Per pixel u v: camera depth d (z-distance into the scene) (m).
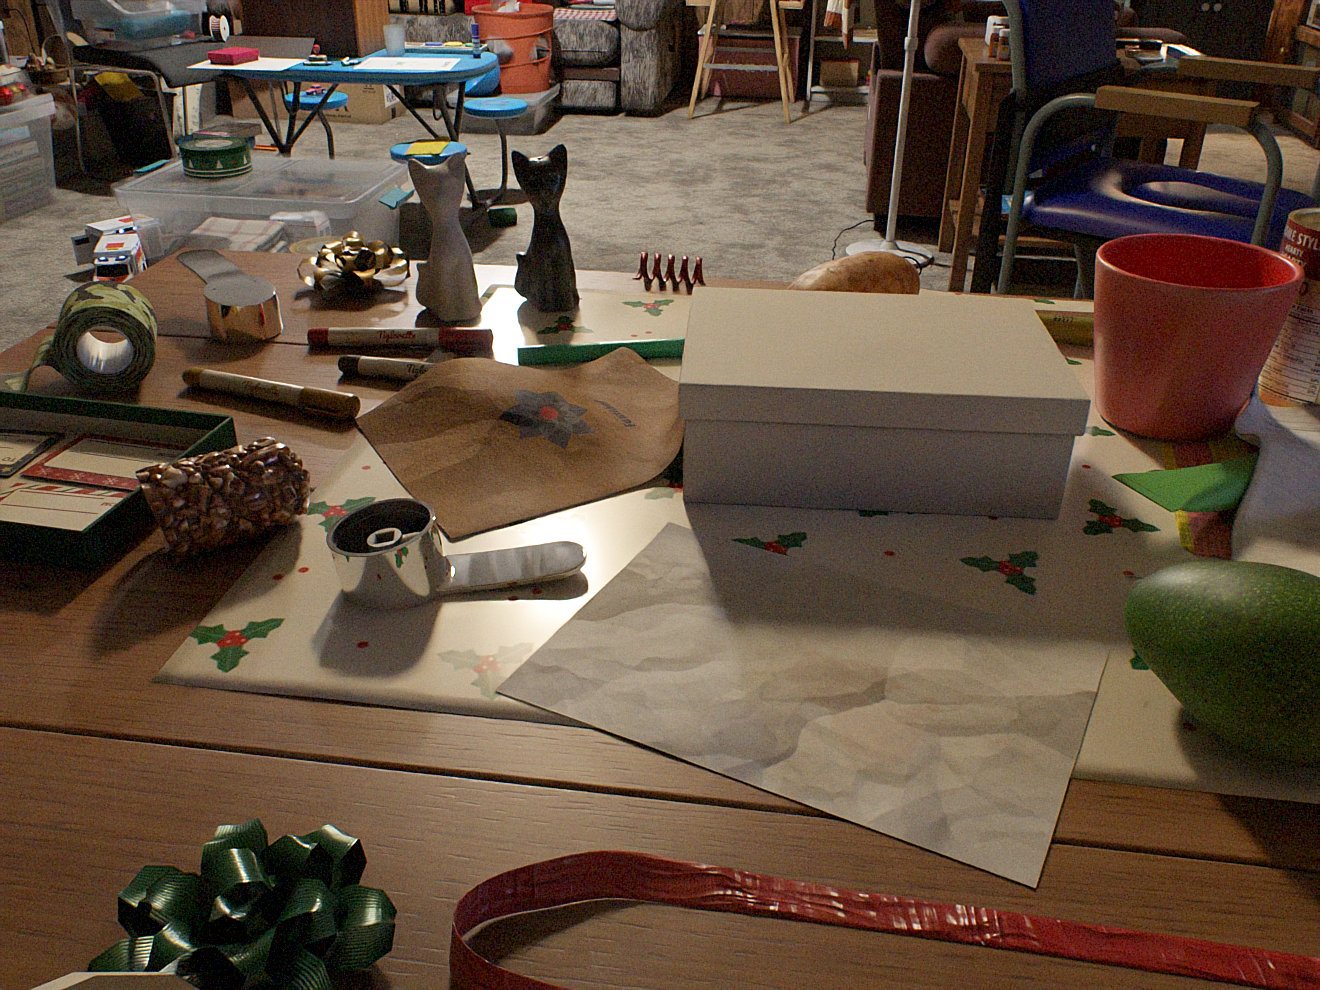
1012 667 0.472
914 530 0.570
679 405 0.562
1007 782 0.413
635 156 4.685
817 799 0.404
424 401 0.659
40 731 0.432
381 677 0.461
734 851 0.383
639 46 5.222
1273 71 2.183
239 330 0.772
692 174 4.425
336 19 3.515
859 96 5.809
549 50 5.160
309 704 0.447
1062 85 2.070
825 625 0.496
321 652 0.475
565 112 5.488
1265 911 0.364
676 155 4.712
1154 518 0.584
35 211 3.835
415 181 0.786
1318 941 0.354
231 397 0.700
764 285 0.901
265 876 0.329
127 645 0.479
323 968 0.316
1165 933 0.356
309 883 0.331
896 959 0.346
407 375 0.718
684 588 0.520
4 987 0.333
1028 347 0.604
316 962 0.318
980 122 2.980
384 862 0.377
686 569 0.534
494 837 0.387
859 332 0.620
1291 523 0.565
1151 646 0.434
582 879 0.366
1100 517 0.584
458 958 0.331
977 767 0.419
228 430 0.623
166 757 0.419
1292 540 0.554
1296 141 5.126
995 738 0.433
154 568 0.531
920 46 3.563
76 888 0.366
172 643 0.480
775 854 0.382
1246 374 0.634
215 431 0.611
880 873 0.376
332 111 5.189
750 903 0.363
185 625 0.492
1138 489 0.561
